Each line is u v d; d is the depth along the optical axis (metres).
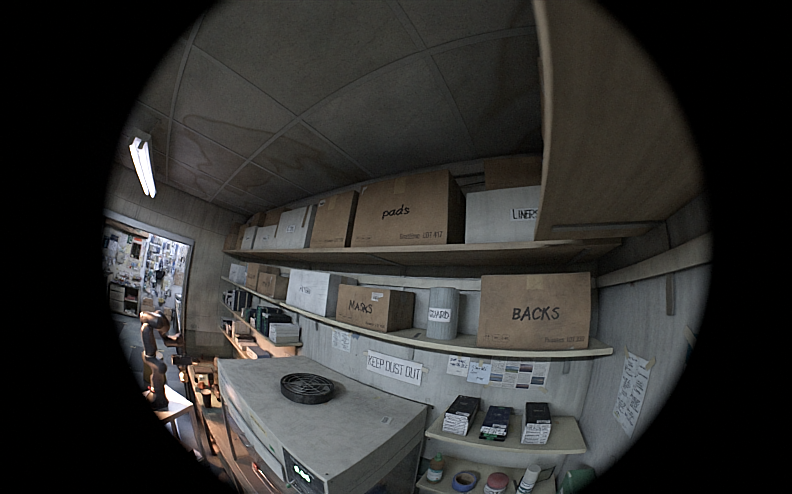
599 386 0.399
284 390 0.590
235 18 0.257
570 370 0.549
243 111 0.660
